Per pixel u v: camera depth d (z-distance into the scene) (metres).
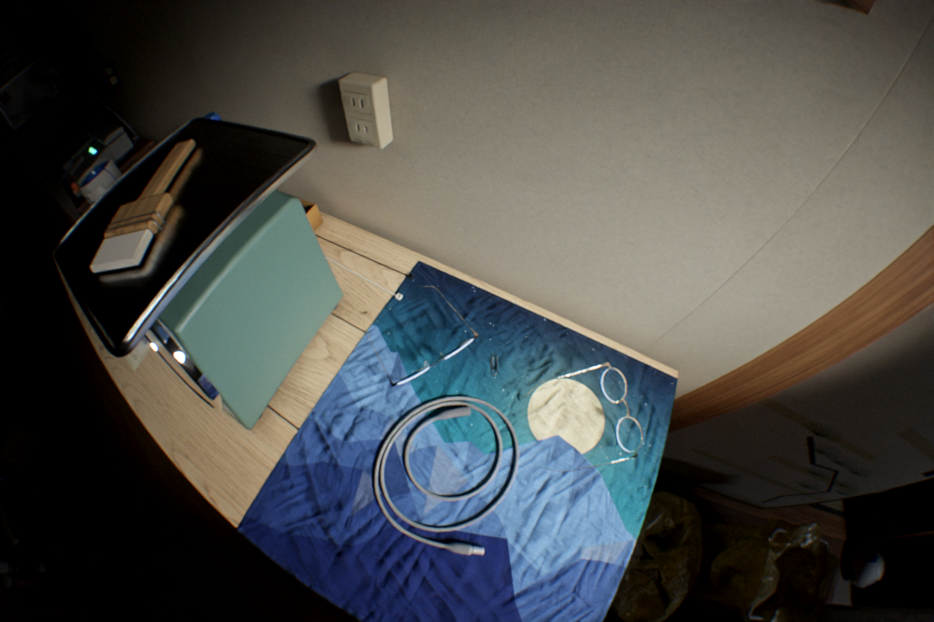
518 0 0.201
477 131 0.326
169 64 0.433
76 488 0.747
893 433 0.284
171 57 0.413
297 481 0.352
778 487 0.690
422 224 0.501
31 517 0.562
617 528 0.336
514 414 0.415
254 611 0.696
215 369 0.280
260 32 0.315
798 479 0.595
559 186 0.333
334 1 0.254
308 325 0.419
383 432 0.395
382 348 0.456
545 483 0.369
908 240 0.131
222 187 0.242
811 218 0.198
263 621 0.682
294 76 0.362
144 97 0.584
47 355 1.041
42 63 0.718
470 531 0.336
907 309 0.161
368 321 0.478
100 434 0.913
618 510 0.348
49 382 0.966
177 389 0.395
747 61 0.150
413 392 0.425
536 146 0.308
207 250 0.206
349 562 0.306
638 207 0.303
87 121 1.152
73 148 1.093
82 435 0.885
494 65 0.258
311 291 0.398
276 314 0.348
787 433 0.484
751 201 0.228
